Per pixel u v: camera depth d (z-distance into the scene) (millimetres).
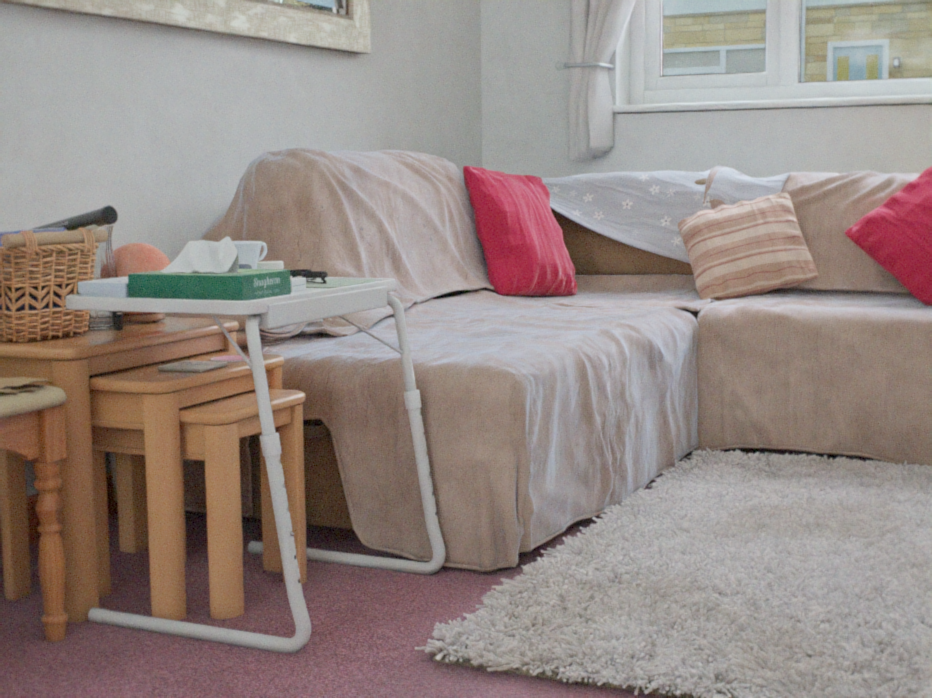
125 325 2840
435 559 2772
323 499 2962
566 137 4984
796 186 4261
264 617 2536
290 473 2713
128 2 3243
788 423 3785
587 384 3069
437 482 2795
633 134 4876
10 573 2655
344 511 2942
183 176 3529
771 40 4791
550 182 4622
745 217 4163
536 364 2883
